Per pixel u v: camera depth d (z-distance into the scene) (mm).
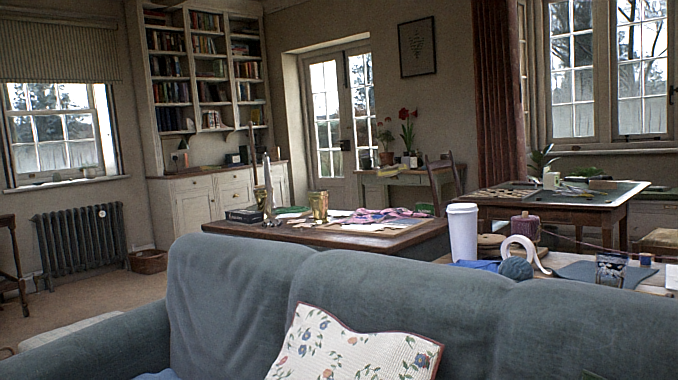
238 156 5720
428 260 1597
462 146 4385
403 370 963
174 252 1707
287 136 5864
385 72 4812
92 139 4899
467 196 2830
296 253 1391
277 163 5732
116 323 1612
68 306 3791
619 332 804
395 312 1065
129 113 4869
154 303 1742
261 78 5802
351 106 5540
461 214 1426
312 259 1326
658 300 841
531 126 4770
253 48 5737
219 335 1478
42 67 4233
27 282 4219
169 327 1700
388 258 1223
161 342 1677
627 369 777
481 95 4097
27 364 1410
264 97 5923
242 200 5405
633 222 3929
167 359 1694
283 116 5859
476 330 956
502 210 2694
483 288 1003
